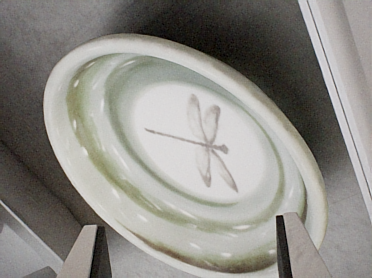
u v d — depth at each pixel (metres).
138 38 0.245
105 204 0.307
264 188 0.281
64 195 0.358
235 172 0.284
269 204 0.284
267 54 0.257
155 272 0.363
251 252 0.294
